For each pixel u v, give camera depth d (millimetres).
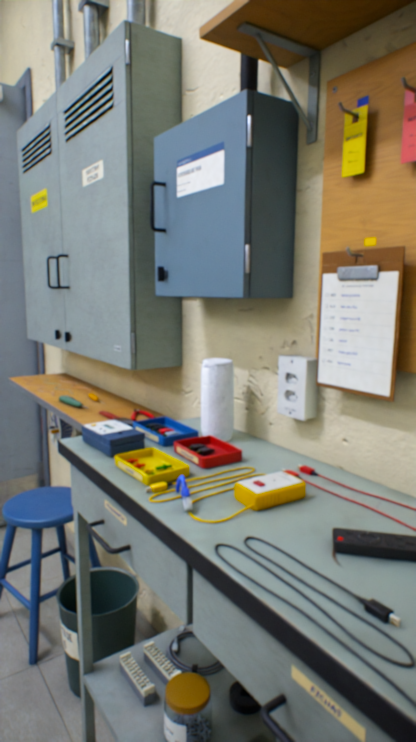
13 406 2436
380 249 756
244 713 1039
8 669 1553
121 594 1588
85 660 1139
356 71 793
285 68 937
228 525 687
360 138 779
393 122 747
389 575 569
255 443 1059
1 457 2431
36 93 2190
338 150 836
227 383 1047
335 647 453
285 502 757
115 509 849
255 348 1087
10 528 1721
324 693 461
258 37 802
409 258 745
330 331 850
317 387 942
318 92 878
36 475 2557
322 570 578
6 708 1408
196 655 1208
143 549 768
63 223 1588
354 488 820
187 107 1225
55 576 2059
